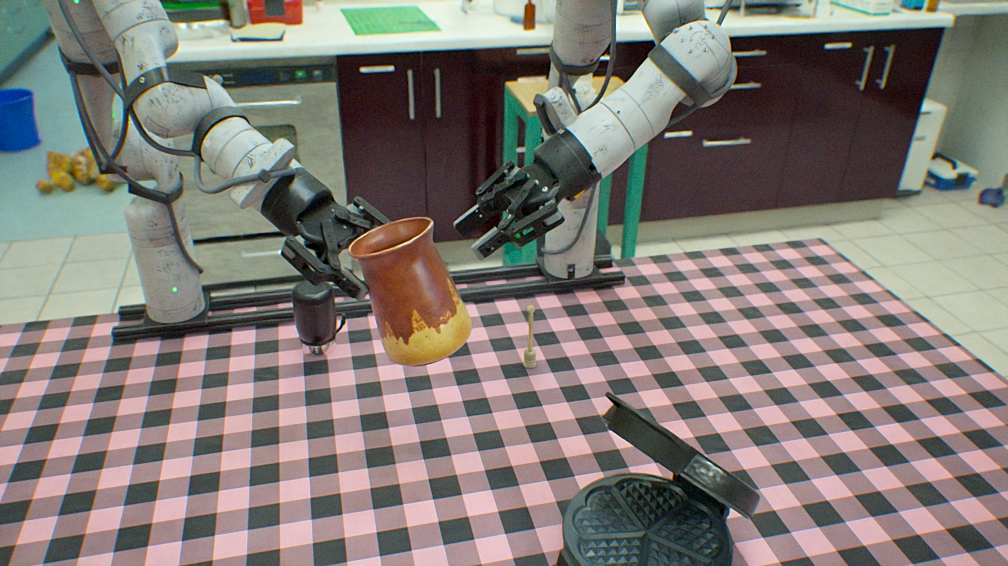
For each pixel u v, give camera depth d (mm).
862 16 3053
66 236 3344
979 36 3863
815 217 3527
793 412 1184
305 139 2740
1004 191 3892
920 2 3142
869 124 3278
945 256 3288
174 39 944
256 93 2625
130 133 1179
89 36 1029
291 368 1264
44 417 1153
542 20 2835
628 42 2853
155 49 915
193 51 2493
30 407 1172
